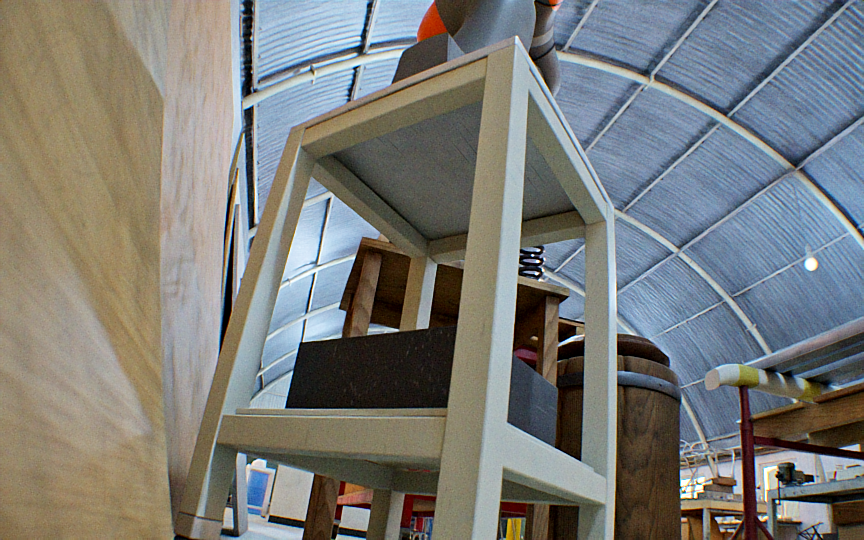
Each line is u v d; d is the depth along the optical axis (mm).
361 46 5087
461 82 629
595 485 628
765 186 6944
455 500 401
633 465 1296
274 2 3928
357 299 1273
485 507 399
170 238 808
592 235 840
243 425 572
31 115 148
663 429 1367
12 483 117
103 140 238
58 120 173
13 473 119
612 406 721
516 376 619
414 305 978
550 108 678
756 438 1783
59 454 153
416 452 441
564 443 1390
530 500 711
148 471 279
